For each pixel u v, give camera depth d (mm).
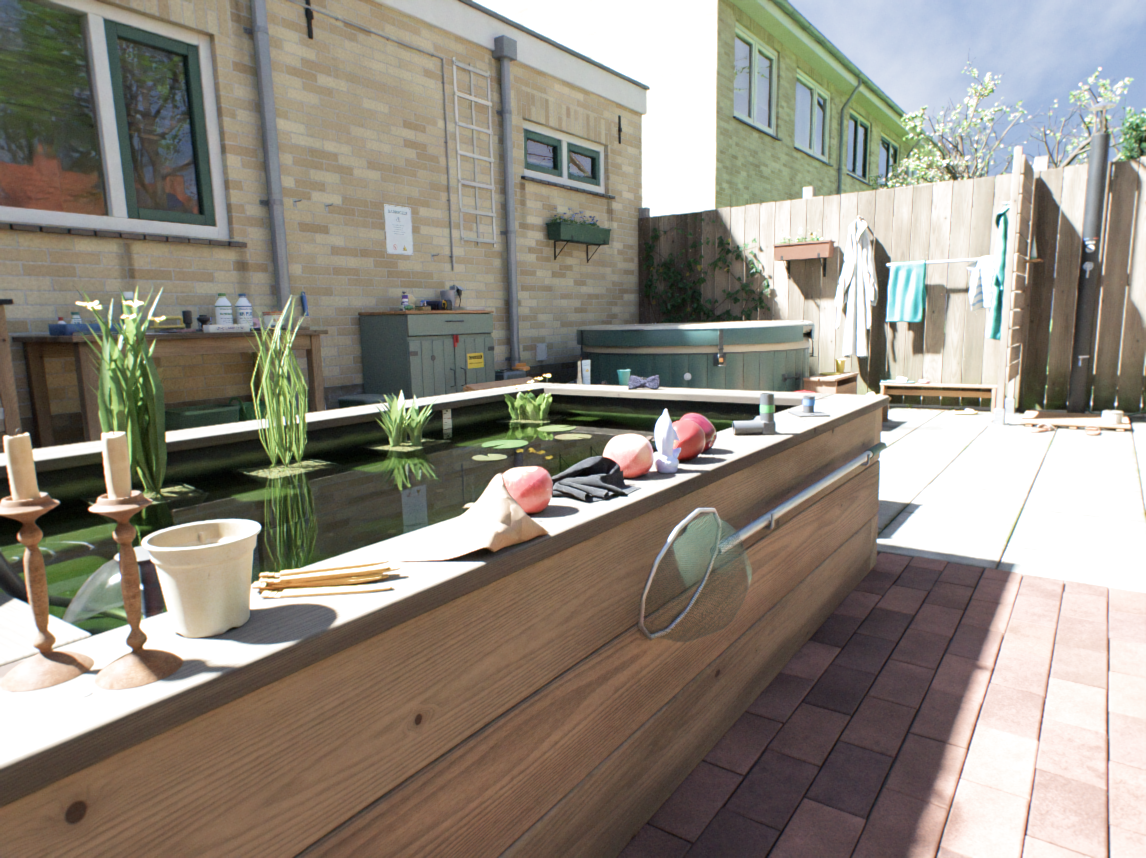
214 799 605
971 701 1600
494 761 894
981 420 5598
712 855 1162
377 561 798
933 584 2288
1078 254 5590
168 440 1802
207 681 577
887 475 3804
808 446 1796
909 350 6334
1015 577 2330
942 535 2772
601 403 2886
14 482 565
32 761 485
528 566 922
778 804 1278
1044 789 1310
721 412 2601
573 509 1057
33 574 578
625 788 1164
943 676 1712
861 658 1805
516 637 912
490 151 5769
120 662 582
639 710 1185
